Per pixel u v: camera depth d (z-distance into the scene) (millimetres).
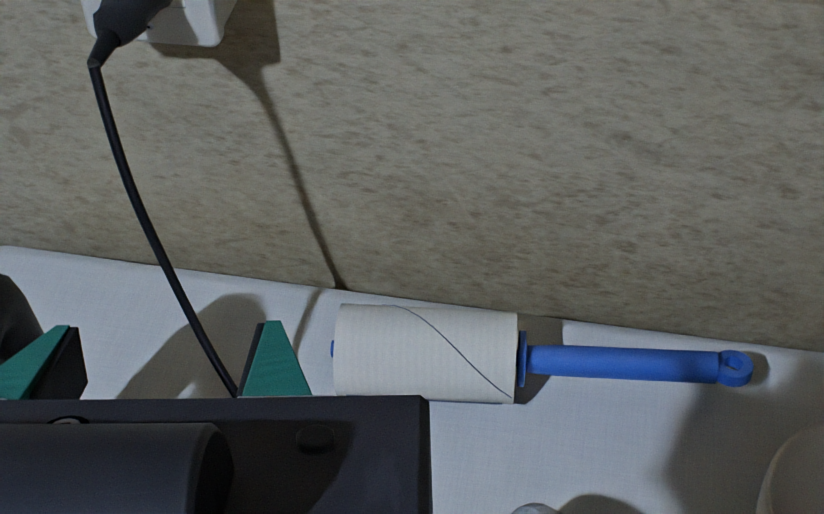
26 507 140
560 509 621
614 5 562
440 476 638
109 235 774
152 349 704
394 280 748
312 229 728
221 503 157
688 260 682
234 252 760
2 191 763
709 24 558
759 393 667
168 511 139
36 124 707
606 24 571
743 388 670
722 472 632
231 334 711
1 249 770
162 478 142
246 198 718
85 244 787
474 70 609
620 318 732
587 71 595
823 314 692
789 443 567
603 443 648
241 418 182
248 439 176
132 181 550
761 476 629
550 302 734
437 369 637
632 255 688
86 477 143
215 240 755
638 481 631
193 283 740
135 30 531
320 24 606
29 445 148
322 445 171
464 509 623
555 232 687
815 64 561
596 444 648
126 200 743
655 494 625
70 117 696
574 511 620
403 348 638
